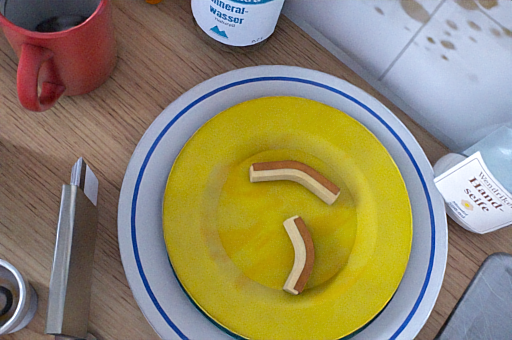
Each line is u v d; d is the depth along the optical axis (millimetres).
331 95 463
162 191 417
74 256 358
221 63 476
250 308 395
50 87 418
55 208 417
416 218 444
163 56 469
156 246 404
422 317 417
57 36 356
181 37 478
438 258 434
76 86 427
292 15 499
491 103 420
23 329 389
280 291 411
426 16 396
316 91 462
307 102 446
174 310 391
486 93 415
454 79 427
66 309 342
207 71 472
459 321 439
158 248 404
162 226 410
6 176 418
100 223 420
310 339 393
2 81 440
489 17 362
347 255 428
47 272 403
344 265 425
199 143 422
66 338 389
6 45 449
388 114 464
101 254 413
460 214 446
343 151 444
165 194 405
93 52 395
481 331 441
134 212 406
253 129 435
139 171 415
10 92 438
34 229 410
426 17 397
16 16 414
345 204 440
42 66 394
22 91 364
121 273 411
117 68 459
